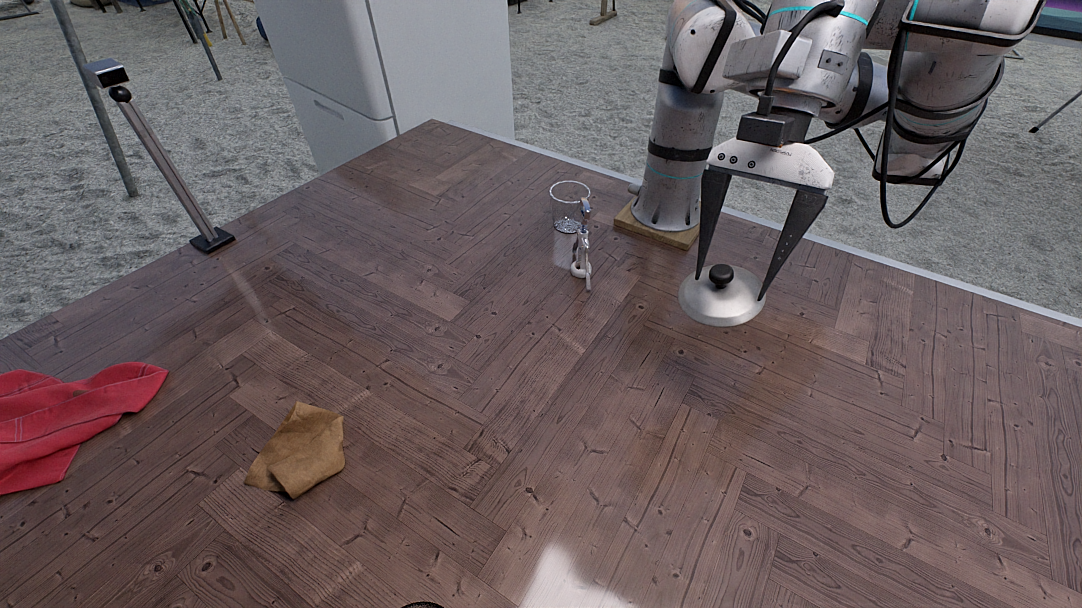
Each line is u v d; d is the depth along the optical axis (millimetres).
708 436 694
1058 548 597
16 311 1840
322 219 1044
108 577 544
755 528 603
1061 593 561
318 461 623
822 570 571
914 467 669
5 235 2165
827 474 658
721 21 689
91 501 603
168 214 2315
